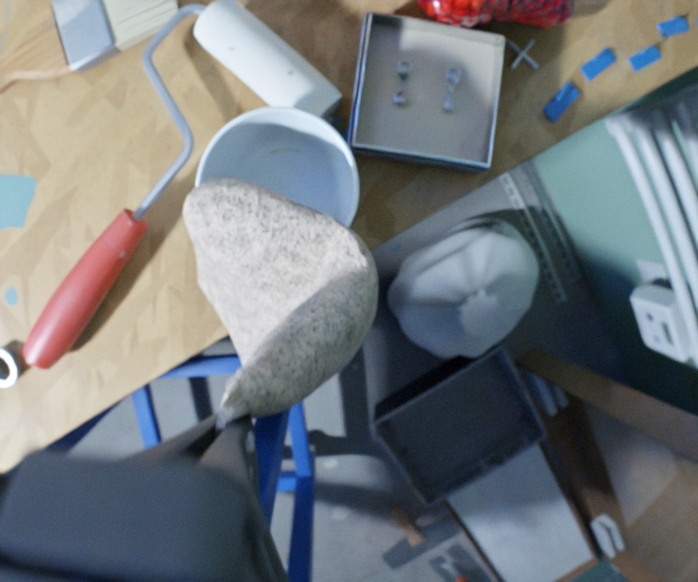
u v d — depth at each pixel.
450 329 0.907
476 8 0.220
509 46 0.282
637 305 0.766
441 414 1.132
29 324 0.291
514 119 0.291
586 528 1.296
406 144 0.274
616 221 0.873
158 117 0.275
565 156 0.931
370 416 1.167
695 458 0.560
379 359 1.142
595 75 0.287
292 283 0.218
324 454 1.177
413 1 0.273
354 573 1.256
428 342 0.955
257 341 0.254
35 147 0.270
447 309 0.892
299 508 0.843
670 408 0.682
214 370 0.905
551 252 1.127
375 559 1.251
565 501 1.210
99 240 0.261
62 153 0.273
